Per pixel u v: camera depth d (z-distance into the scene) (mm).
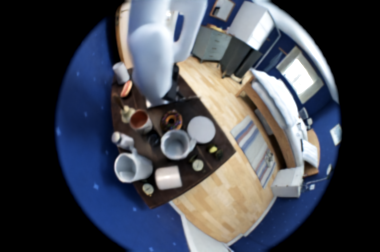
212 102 1189
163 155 321
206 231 477
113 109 319
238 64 1239
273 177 972
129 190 232
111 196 113
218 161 370
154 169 286
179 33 992
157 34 66
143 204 245
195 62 1581
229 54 1177
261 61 2188
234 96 1404
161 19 60
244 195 766
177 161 327
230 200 713
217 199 697
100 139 205
